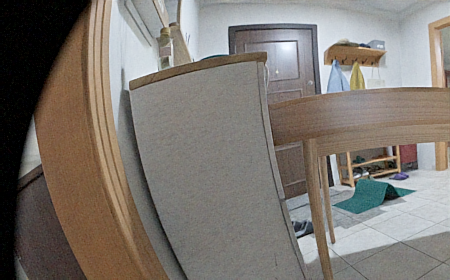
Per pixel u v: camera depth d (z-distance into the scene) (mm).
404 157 3085
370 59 2461
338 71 2165
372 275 1030
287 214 588
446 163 3191
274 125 538
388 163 3255
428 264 1087
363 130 660
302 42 1804
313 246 1321
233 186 451
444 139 765
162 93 236
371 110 626
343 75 2221
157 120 251
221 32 1144
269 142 487
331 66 2176
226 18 1097
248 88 390
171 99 259
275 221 565
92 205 116
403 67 2811
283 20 1525
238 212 479
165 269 317
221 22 1084
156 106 236
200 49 1080
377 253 1206
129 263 187
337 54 2141
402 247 1249
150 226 289
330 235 1311
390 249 1237
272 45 1596
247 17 1244
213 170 400
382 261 1133
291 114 544
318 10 1715
